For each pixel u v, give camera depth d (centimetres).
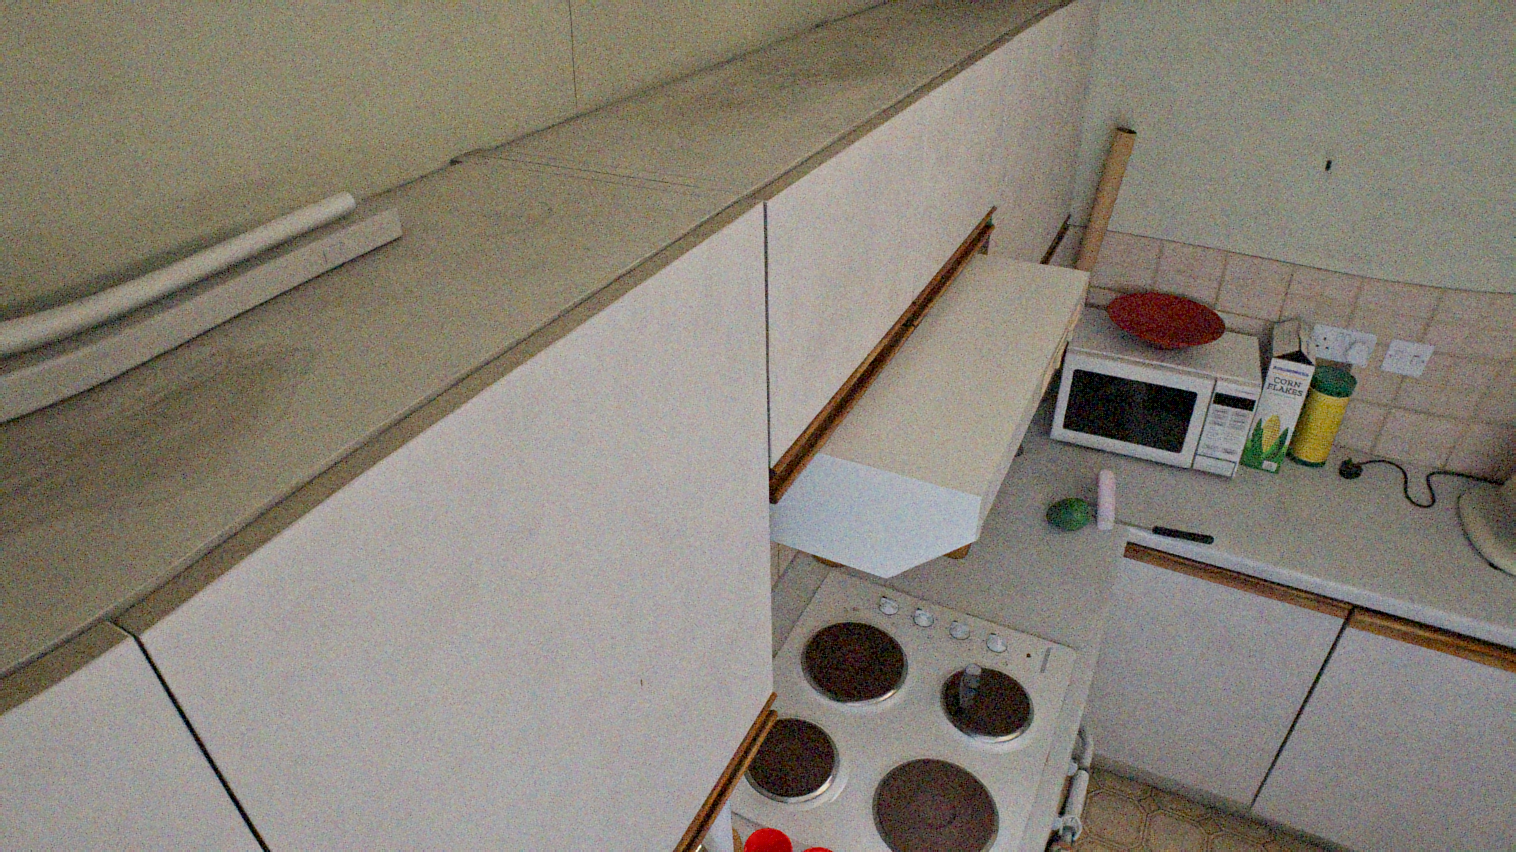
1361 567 178.5
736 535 76.7
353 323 49.6
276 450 38.8
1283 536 187.9
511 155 77.6
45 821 28.9
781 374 77.1
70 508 35.5
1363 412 208.8
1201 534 183.5
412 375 44.3
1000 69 122.1
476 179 71.9
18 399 41.5
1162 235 213.2
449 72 74.9
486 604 47.6
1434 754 184.2
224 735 33.9
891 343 107.8
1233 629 193.8
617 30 93.8
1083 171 214.8
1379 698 182.9
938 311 117.8
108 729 29.6
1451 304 188.8
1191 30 187.4
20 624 29.9
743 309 67.2
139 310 47.1
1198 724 211.5
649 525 62.0
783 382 78.0
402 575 41.3
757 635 87.7
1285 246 200.2
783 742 145.3
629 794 69.6
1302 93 183.0
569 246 58.7
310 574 36.3
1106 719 224.9
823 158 75.8
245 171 60.2
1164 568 194.2
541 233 60.9
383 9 67.0
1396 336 196.9
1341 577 176.3
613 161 75.1
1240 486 203.5
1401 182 182.6
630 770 68.8
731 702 85.5
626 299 52.6
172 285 47.8
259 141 60.6
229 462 38.1
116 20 51.1
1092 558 184.3
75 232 51.4
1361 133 181.5
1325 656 185.6
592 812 64.6
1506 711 173.0
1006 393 99.6
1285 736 200.8
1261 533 189.1
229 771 34.4
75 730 28.7
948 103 103.1
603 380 52.5
